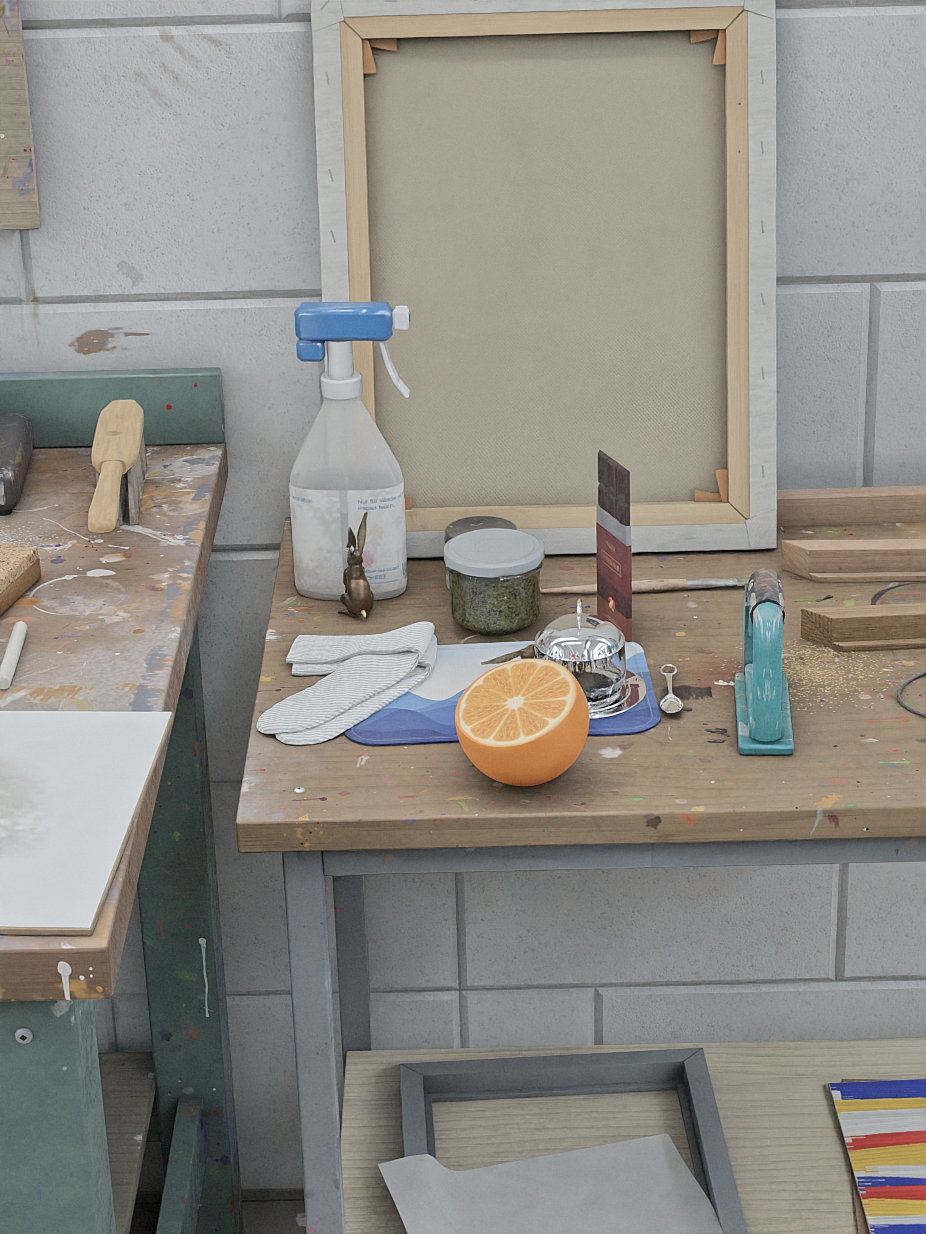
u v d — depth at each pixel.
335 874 1.976
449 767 1.987
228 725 2.559
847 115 2.306
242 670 2.534
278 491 2.455
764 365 2.306
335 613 2.250
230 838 2.612
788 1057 2.599
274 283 2.371
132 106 2.302
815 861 1.971
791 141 2.316
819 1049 2.611
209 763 2.577
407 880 2.633
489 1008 2.698
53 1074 1.719
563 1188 2.416
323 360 2.405
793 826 1.921
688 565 2.323
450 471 2.344
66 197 2.337
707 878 2.632
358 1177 2.441
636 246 2.301
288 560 2.358
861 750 1.994
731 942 2.663
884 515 2.395
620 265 2.304
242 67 2.288
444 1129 2.505
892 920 2.653
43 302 2.382
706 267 2.304
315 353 2.193
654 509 2.334
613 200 2.292
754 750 1.988
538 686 1.940
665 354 2.320
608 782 1.958
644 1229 2.358
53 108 2.303
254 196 2.336
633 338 2.318
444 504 2.350
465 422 2.334
